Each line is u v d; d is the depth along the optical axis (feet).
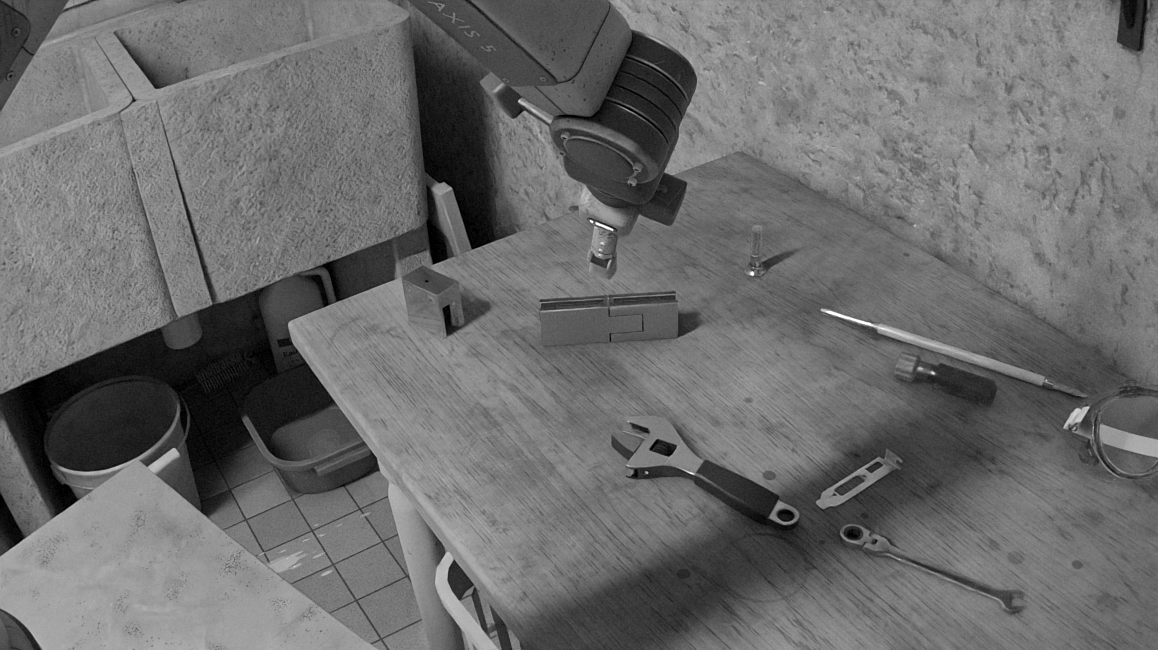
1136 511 2.352
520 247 3.603
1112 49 2.478
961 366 2.903
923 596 2.233
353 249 5.483
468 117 6.354
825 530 2.434
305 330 3.276
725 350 3.047
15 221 4.297
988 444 2.624
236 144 4.789
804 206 3.716
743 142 4.124
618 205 1.929
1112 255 2.746
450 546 2.534
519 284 3.411
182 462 5.835
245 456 6.620
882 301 3.197
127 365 6.989
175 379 7.274
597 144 1.575
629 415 2.839
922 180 3.356
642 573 2.372
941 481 2.530
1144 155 2.509
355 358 3.136
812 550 2.386
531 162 5.842
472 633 3.447
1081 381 2.797
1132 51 2.415
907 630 2.159
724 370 2.971
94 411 6.019
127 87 4.621
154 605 2.468
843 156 3.650
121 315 4.871
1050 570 2.242
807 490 2.551
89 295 4.713
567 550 2.448
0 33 1.029
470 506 2.590
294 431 6.784
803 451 2.669
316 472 6.062
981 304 3.147
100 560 2.601
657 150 1.583
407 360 3.110
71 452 5.867
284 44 6.122
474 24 1.391
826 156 3.726
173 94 4.472
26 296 4.507
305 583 5.693
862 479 2.565
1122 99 2.515
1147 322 2.708
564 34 1.432
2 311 4.462
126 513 2.752
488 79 1.943
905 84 3.246
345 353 3.160
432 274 3.187
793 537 2.425
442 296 3.112
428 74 6.629
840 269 3.362
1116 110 2.550
